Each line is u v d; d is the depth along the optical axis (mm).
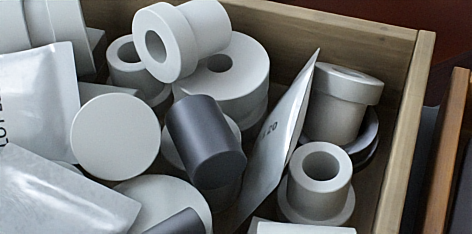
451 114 365
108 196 310
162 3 358
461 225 355
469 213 360
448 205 379
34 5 384
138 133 326
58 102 366
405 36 379
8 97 362
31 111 362
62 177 307
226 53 392
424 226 319
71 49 364
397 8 1263
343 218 359
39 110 363
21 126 363
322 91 374
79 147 320
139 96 391
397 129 339
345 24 387
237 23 412
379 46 389
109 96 325
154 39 373
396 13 1253
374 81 383
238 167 328
